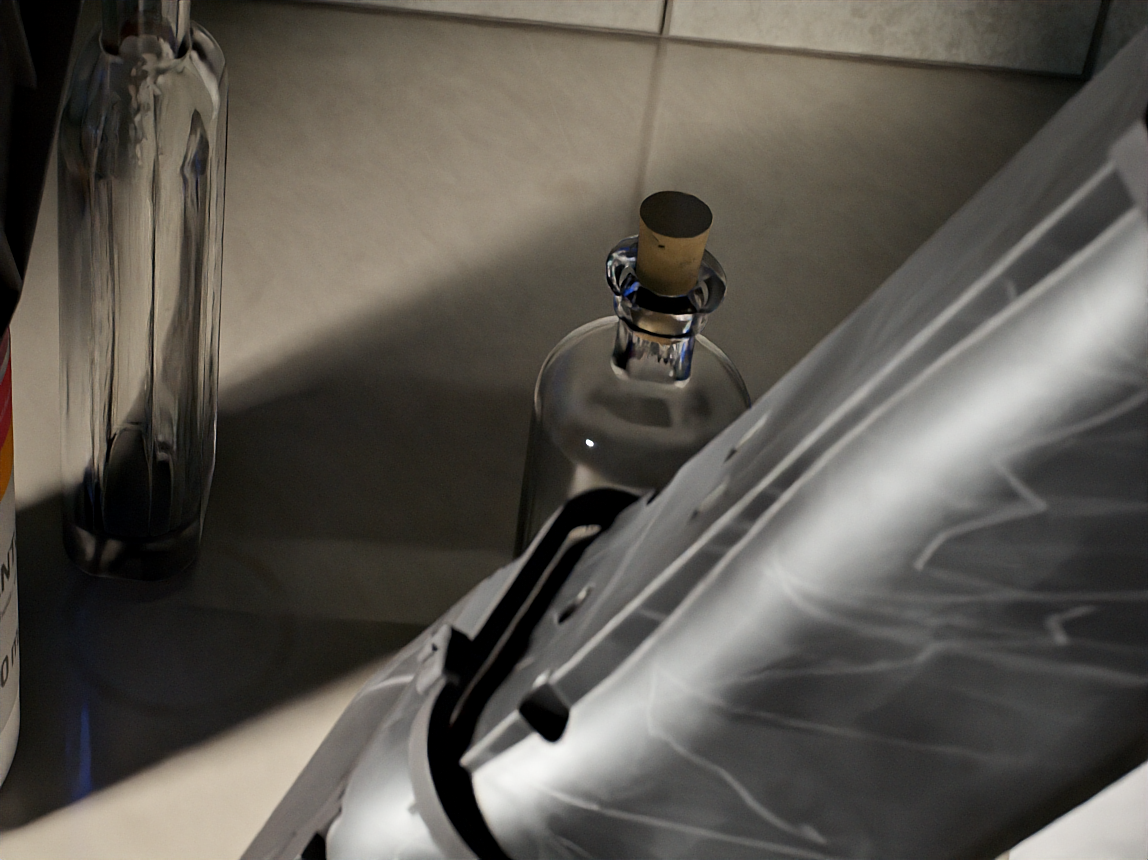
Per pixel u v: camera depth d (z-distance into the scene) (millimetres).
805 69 789
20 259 437
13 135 424
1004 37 797
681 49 788
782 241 714
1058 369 216
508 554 597
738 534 252
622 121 751
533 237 698
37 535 579
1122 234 211
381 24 774
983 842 249
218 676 553
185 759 533
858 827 253
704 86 773
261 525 592
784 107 770
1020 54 801
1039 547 224
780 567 244
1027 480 221
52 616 559
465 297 672
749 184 734
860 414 237
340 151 717
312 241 682
